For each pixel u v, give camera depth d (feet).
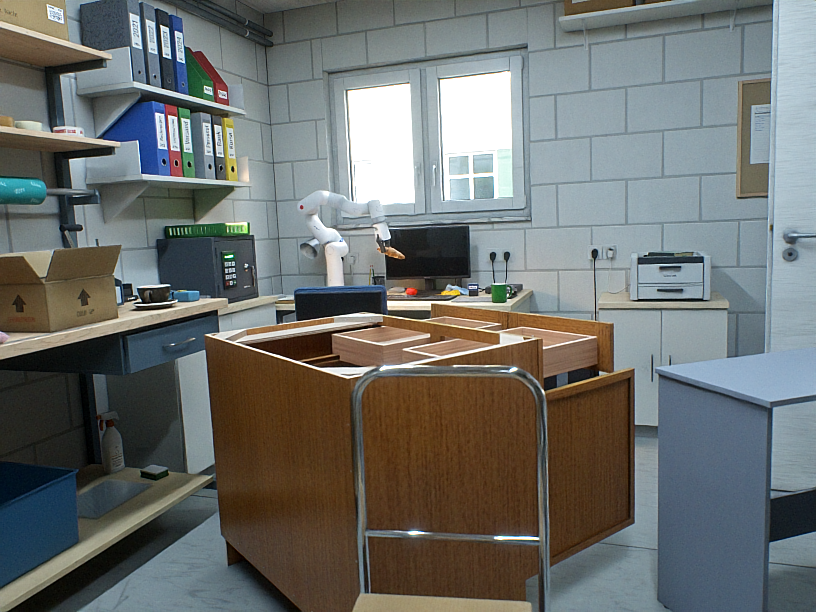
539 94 12.283
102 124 9.527
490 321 8.158
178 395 9.395
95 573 7.501
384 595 4.479
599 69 11.877
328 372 5.060
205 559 7.709
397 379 5.113
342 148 13.930
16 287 6.164
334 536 5.270
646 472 9.697
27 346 5.731
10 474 7.247
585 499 6.728
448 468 5.507
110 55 8.492
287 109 14.042
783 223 8.399
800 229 8.336
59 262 6.124
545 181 12.456
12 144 7.981
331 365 8.157
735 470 5.377
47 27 7.653
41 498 6.520
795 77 8.140
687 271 10.481
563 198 12.389
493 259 12.877
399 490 5.207
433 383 5.338
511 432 5.940
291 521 5.900
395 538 5.218
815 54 8.029
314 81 13.752
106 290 6.819
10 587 6.145
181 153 9.945
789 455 8.729
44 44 7.723
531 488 6.163
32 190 7.774
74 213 9.062
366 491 5.012
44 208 8.796
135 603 6.854
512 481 5.997
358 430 4.729
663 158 11.728
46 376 8.832
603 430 6.827
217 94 10.912
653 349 10.808
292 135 14.083
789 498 6.816
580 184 12.255
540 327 7.509
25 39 7.497
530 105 12.362
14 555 6.253
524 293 12.145
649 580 6.852
